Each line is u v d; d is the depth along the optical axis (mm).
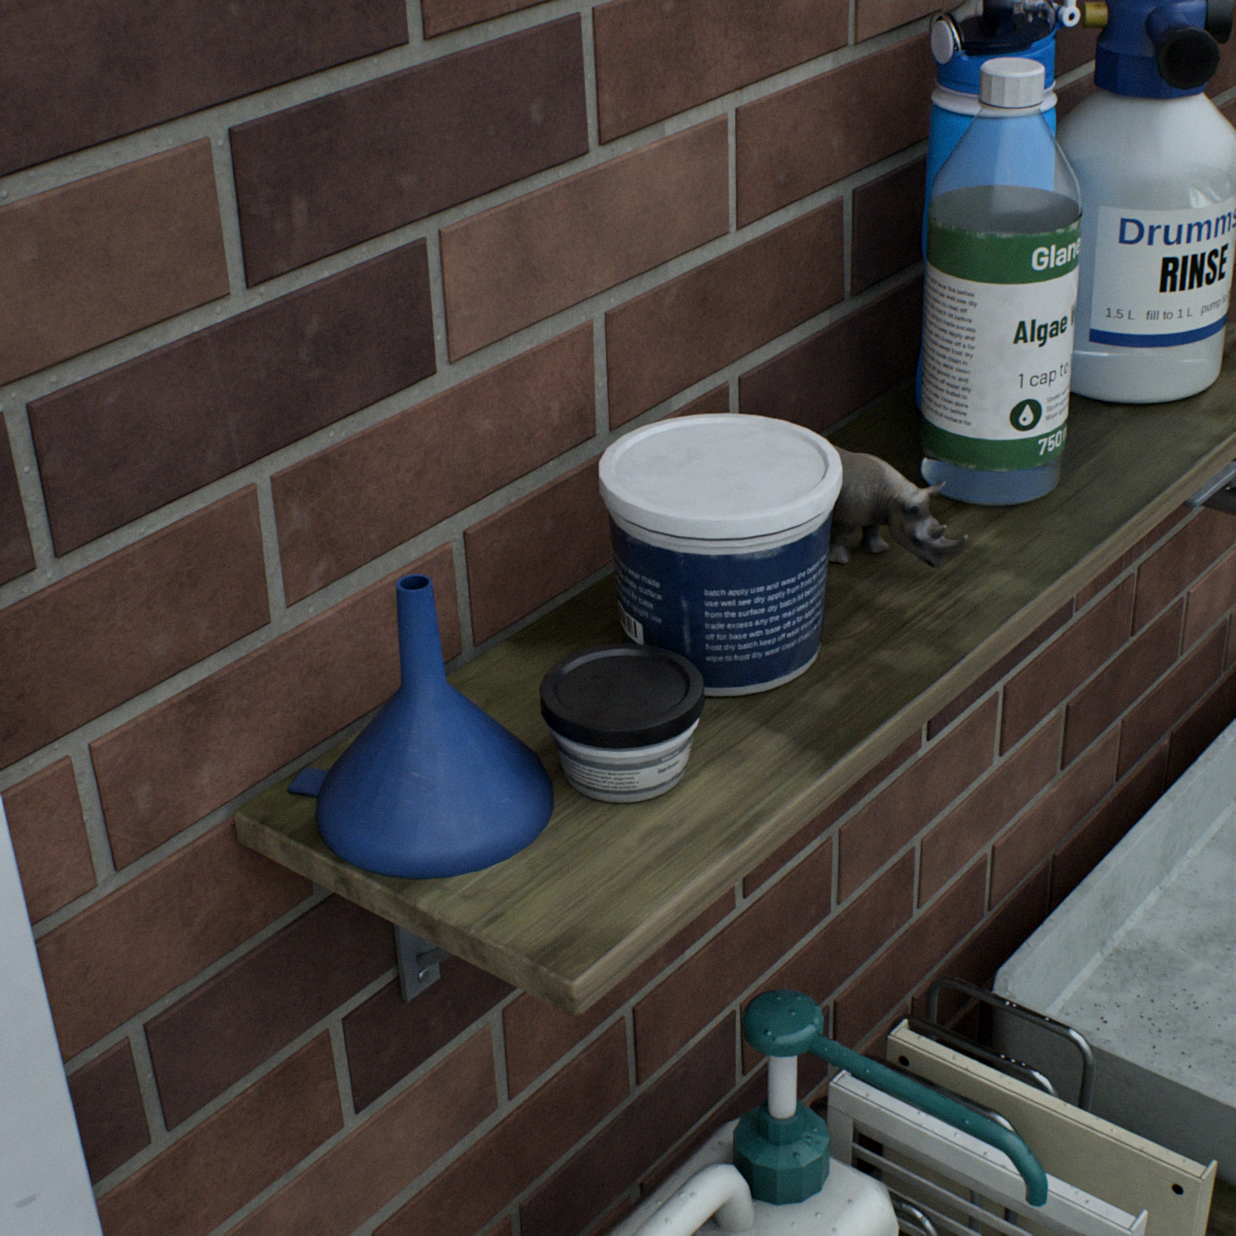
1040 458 1115
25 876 819
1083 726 1692
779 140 1095
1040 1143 1261
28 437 763
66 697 810
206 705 874
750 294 1116
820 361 1193
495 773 864
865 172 1178
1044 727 1629
